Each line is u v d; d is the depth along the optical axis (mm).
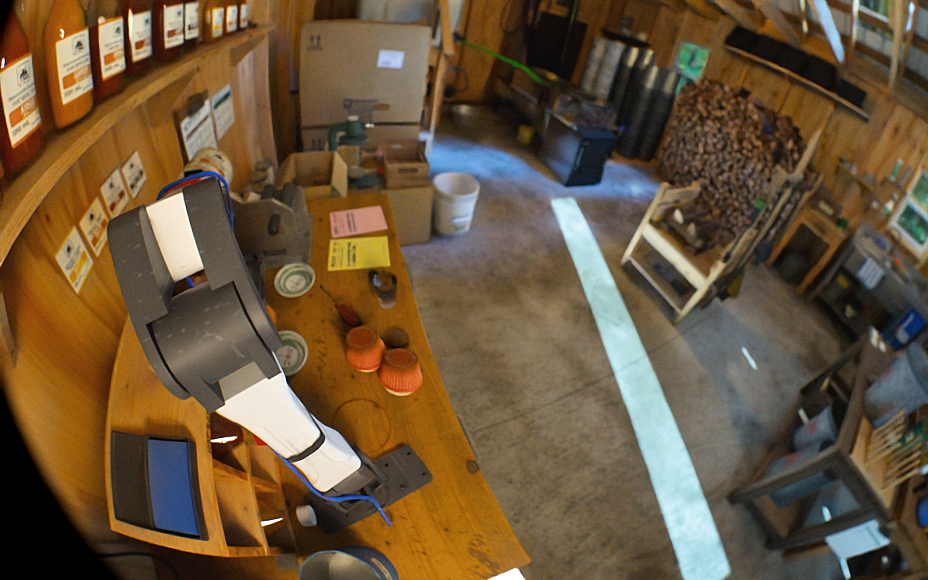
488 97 4891
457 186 2208
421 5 2720
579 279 2104
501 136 3857
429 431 413
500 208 2574
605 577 637
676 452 1171
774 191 1323
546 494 952
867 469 422
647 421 1314
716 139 3172
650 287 2193
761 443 1200
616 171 3822
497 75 4230
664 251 1978
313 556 139
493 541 283
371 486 264
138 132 300
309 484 192
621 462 1115
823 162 2643
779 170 1273
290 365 409
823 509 730
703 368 1647
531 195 2858
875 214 2114
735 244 1501
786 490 751
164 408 133
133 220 84
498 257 2098
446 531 282
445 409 453
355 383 439
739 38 3024
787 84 2817
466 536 282
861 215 2271
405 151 1922
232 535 105
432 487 336
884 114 1840
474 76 4557
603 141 2970
